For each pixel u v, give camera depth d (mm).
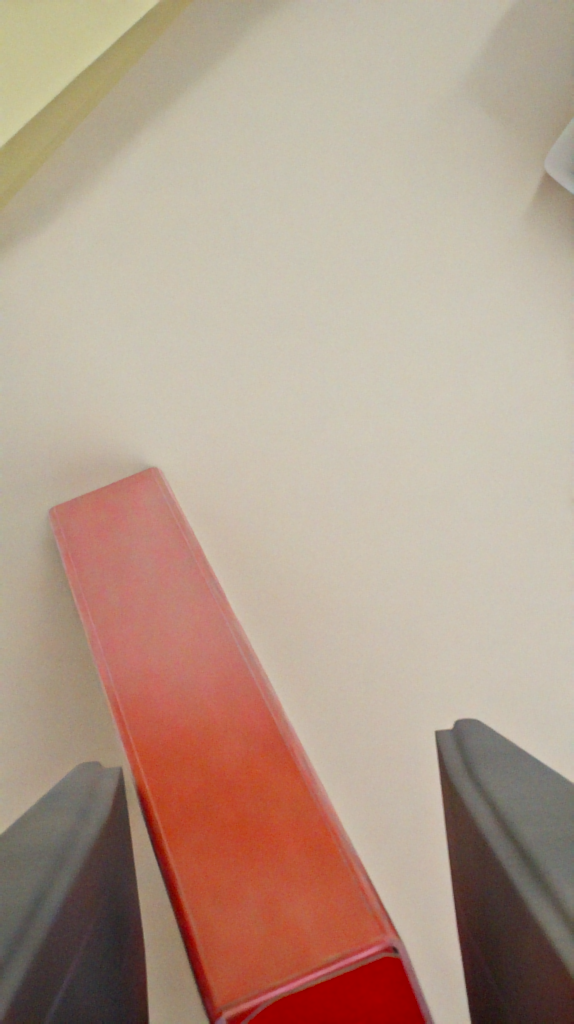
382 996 125
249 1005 125
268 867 137
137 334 211
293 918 131
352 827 224
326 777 222
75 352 210
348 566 218
